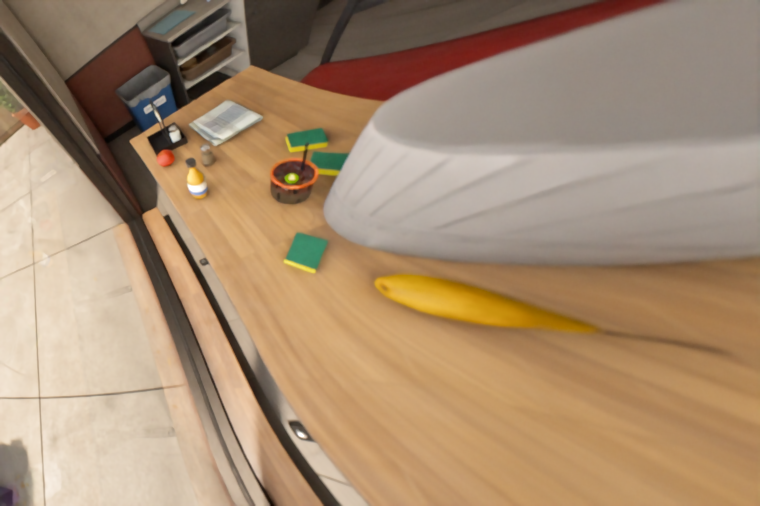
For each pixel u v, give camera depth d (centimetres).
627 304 26.4
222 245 54.6
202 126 75.3
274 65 162.8
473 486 25.0
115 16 174.4
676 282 26.4
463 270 29.9
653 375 24.9
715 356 24.8
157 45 172.2
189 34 174.6
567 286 27.5
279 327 38.5
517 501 24.4
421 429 26.7
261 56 152.9
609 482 23.8
